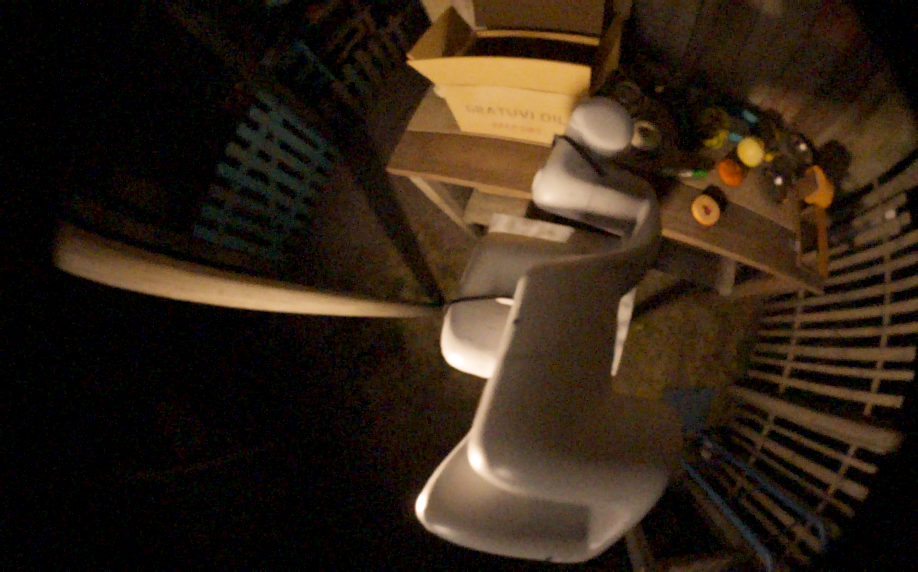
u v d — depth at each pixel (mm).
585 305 167
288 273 1669
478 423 147
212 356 1903
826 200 328
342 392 1478
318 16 1510
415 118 712
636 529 544
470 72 408
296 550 1220
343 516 1276
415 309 1057
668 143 553
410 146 690
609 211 268
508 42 544
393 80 1963
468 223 1188
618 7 451
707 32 385
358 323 1545
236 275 349
